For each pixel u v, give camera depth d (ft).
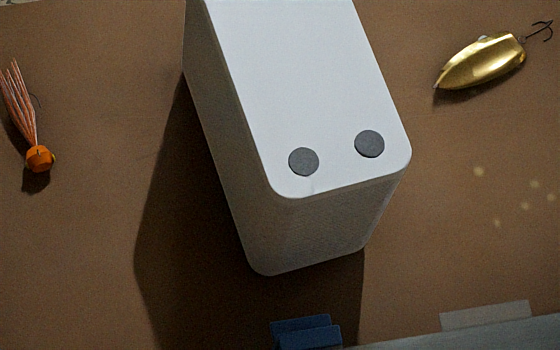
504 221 1.801
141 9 1.880
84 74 1.824
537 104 1.888
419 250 1.767
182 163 1.782
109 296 1.688
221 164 1.712
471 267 1.765
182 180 1.771
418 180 1.812
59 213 1.730
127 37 1.857
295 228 1.533
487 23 1.939
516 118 1.874
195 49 1.673
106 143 1.782
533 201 1.819
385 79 1.877
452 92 1.880
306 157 1.451
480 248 1.779
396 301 1.731
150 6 1.884
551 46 1.934
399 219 1.783
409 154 1.470
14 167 1.751
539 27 1.946
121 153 1.778
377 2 1.932
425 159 1.828
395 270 1.750
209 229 1.745
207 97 1.680
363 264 1.749
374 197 1.523
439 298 1.740
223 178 1.725
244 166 1.552
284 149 1.454
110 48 1.846
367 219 1.603
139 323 1.677
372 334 1.707
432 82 1.883
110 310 1.680
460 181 1.819
